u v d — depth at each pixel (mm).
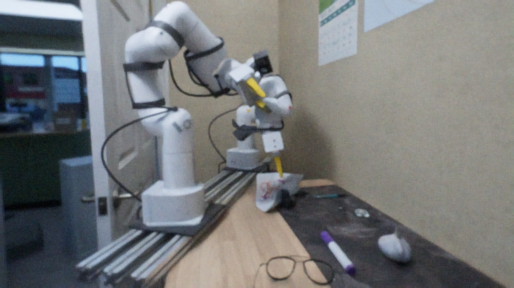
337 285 445
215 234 631
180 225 603
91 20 701
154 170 1551
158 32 562
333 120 1041
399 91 683
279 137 748
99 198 739
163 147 625
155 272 457
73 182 1956
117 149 841
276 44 1765
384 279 460
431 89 587
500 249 466
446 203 559
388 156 731
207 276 476
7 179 2937
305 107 1327
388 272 479
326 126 1103
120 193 822
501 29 452
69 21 4251
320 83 1148
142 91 668
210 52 681
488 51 472
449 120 546
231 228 661
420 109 618
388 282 453
